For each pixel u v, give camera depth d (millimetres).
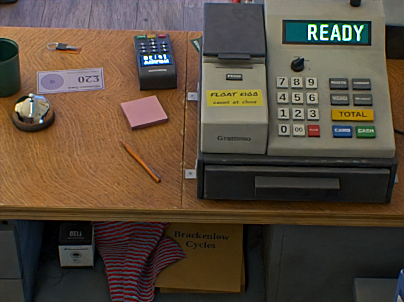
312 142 1838
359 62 1943
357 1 1980
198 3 4253
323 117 1869
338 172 1839
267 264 2132
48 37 2269
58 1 4247
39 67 2191
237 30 1958
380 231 1970
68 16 4172
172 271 2185
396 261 2028
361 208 1900
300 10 1978
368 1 2003
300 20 1965
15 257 2008
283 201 1910
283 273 2057
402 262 2029
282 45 1960
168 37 2233
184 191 1925
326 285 2080
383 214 1894
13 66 2074
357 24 1964
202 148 1838
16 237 1984
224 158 1839
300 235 1981
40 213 1904
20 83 2129
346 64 1939
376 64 1940
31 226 2139
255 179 1842
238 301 2169
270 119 1865
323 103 1887
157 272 2166
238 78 1877
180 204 1901
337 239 1987
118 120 2070
